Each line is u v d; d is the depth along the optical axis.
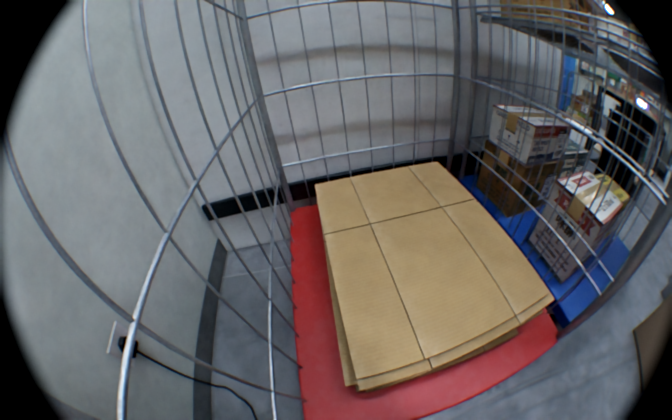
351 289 0.434
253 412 0.496
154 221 0.551
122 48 0.322
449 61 0.655
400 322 0.368
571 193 0.411
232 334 0.721
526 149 0.560
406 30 0.572
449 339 0.327
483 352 0.417
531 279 0.370
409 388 0.394
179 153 0.696
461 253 0.459
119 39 0.292
